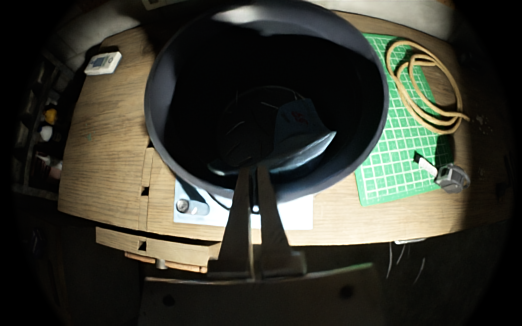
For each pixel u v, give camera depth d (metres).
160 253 0.449
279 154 0.214
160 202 0.472
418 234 0.423
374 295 0.084
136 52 0.571
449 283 1.120
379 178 0.451
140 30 0.595
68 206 0.485
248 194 0.156
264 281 0.097
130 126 0.515
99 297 0.762
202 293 0.093
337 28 0.289
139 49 0.572
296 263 0.109
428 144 0.458
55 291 0.499
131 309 1.011
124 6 0.498
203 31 0.310
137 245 0.455
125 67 0.561
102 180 0.492
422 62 0.495
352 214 0.444
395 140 0.465
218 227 0.455
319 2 0.549
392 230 0.430
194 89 0.370
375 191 0.446
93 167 0.501
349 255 1.244
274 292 0.093
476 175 0.434
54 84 0.820
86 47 0.639
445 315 1.056
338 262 1.241
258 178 0.168
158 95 0.281
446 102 0.482
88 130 0.527
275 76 0.474
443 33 0.508
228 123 0.491
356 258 1.237
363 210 0.444
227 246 0.123
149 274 1.279
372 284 0.089
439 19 0.454
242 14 0.314
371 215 0.441
